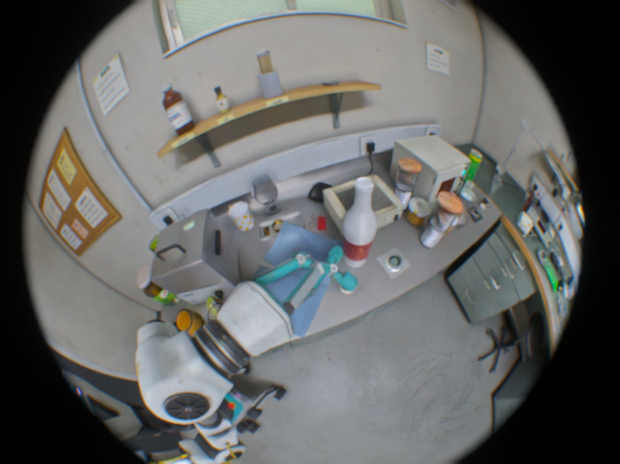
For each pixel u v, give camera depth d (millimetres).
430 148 508
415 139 558
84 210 374
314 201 696
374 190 579
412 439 356
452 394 506
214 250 416
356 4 263
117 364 474
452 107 606
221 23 253
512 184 537
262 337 138
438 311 987
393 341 961
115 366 440
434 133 670
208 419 132
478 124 702
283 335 156
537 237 294
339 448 475
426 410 513
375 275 470
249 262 573
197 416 71
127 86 218
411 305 1086
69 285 335
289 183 743
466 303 815
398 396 681
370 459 325
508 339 503
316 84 462
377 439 467
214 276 397
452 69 411
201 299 470
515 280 388
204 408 80
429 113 631
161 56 217
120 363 512
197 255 352
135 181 476
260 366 1003
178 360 93
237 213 672
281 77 426
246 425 513
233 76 378
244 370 927
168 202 585
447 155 471
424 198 528
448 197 361
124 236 611
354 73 456
